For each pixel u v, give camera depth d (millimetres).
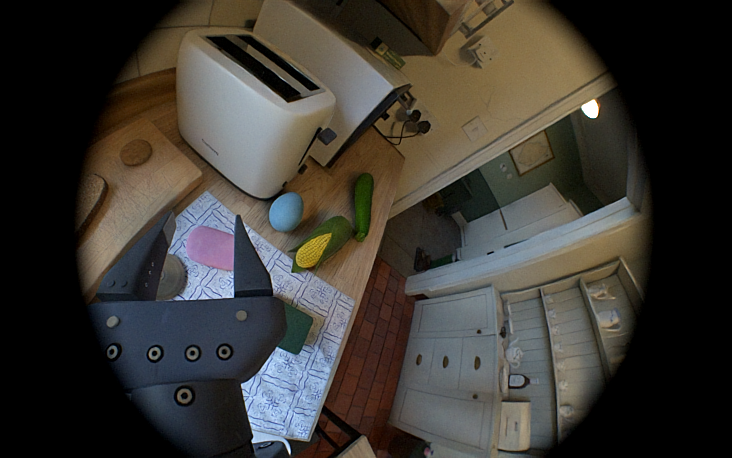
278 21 193
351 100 287
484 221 3288
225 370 53
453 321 1333
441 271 1588
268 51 195
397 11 306
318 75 263
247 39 176
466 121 609
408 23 343
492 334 1000
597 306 682
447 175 804
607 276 703
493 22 317
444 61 477
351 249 402
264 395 181
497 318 1056
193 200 219
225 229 243
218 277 212
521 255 1030
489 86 479
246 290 92
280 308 94
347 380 1055
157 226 86
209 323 63
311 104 202
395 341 1472
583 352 611
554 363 663
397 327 1554
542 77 367
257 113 164
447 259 2095
